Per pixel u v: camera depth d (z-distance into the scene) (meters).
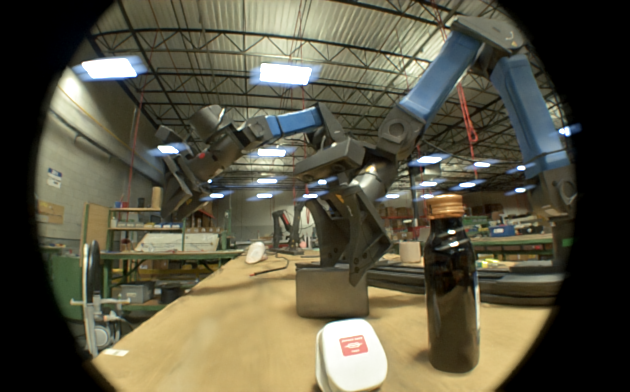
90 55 4.947
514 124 0.340
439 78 0.367
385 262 0.620
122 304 2.491
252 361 0.202
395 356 0.199
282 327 0.290
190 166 0.470
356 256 0.304
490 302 0.314
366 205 0.299
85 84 4.992
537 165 0.300
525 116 0.311
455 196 0.190
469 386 0.136
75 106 4.726
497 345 0.187
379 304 0.374
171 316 0.327
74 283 2.306
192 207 0.514
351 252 0.302
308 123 0.633
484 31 0.329
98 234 2.756
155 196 2.983
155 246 4.485
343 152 0.284
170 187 0.456
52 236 4.075
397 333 0.251
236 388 0.159
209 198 0.520
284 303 0.406
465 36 0.351
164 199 0.453
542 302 0.251
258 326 0.294
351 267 0.298
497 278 0.360
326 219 0.369
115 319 1.792
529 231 2.712
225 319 0.322
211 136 0.477
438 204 0.194
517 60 0.314
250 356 0.212
